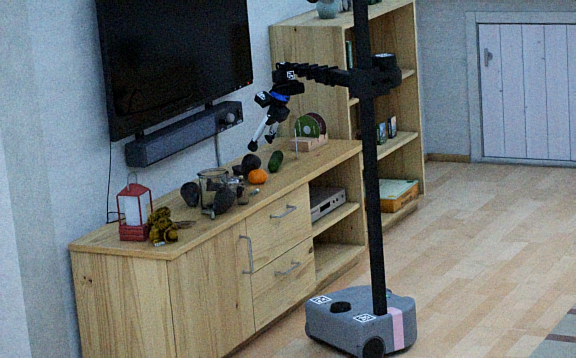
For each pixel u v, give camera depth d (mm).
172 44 5240
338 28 5856
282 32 5981
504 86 7273
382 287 4958
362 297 5166
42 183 4739
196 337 4807
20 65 4607
